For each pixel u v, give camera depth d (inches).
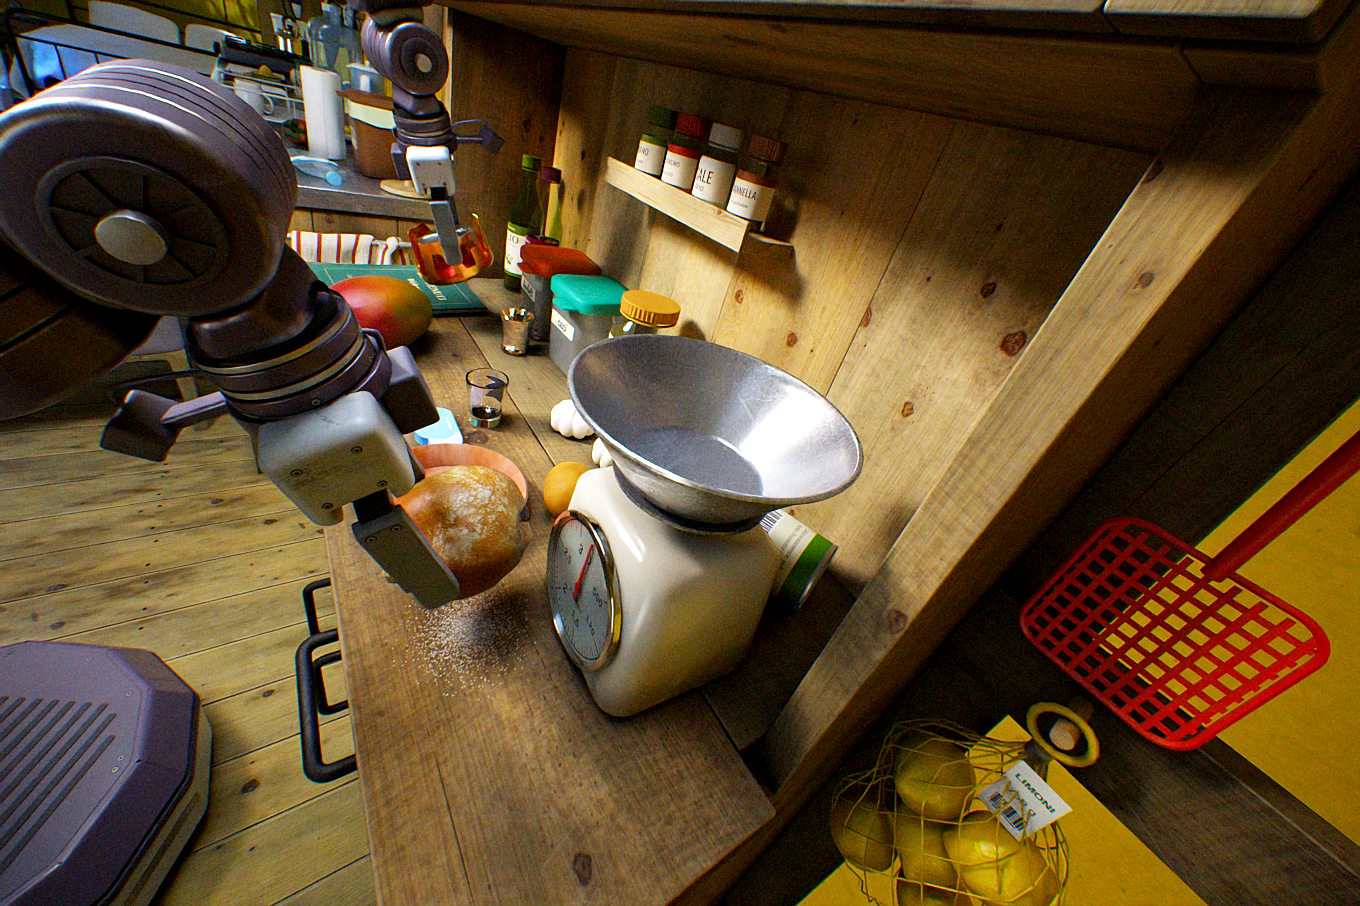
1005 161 14.65
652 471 9.70
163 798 30.21
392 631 14.75
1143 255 7.15
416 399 10.47
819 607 19.67
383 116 54.40
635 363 14.90
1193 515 11.84
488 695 13.92
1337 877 10.05
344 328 8.91
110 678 32.66
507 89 33.99
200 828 35.03
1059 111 10.35
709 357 15.92
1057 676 13.59
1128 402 9.91
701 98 24.48
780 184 21.26
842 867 26.47
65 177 5.67
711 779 13.53
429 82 22.38
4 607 43.31
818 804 22.67
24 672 31.82
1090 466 12.01
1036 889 12.56
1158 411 12.12
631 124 29.41
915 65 10.03
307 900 33.45
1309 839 10.29
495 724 13.35
